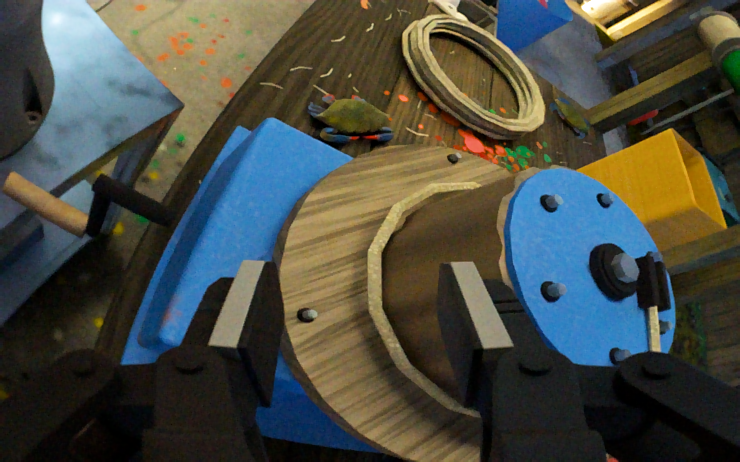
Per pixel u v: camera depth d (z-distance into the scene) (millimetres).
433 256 253
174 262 255
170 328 186
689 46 4423
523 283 215
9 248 512
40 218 657
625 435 63
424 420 225
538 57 3242
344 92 528
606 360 221
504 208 246
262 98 441
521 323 86
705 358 2478
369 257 261
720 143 3224
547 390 60
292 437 255
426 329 237
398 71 621
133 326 237
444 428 228
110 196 236
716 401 54
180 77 1257
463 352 80
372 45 615
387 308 253
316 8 579
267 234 261
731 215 2581
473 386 76
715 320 2546
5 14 221
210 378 54
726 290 560
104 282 801
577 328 221
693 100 3621
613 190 620
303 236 255
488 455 61
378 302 242
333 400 201
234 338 67
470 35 771
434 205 309
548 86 931
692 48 4377
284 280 230
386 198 316
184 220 313
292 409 273
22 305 606
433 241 258
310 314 220
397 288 254
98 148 417
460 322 83
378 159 332
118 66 482
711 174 2807
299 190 295
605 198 314
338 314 239
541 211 261
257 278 89
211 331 72
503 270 217
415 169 352
